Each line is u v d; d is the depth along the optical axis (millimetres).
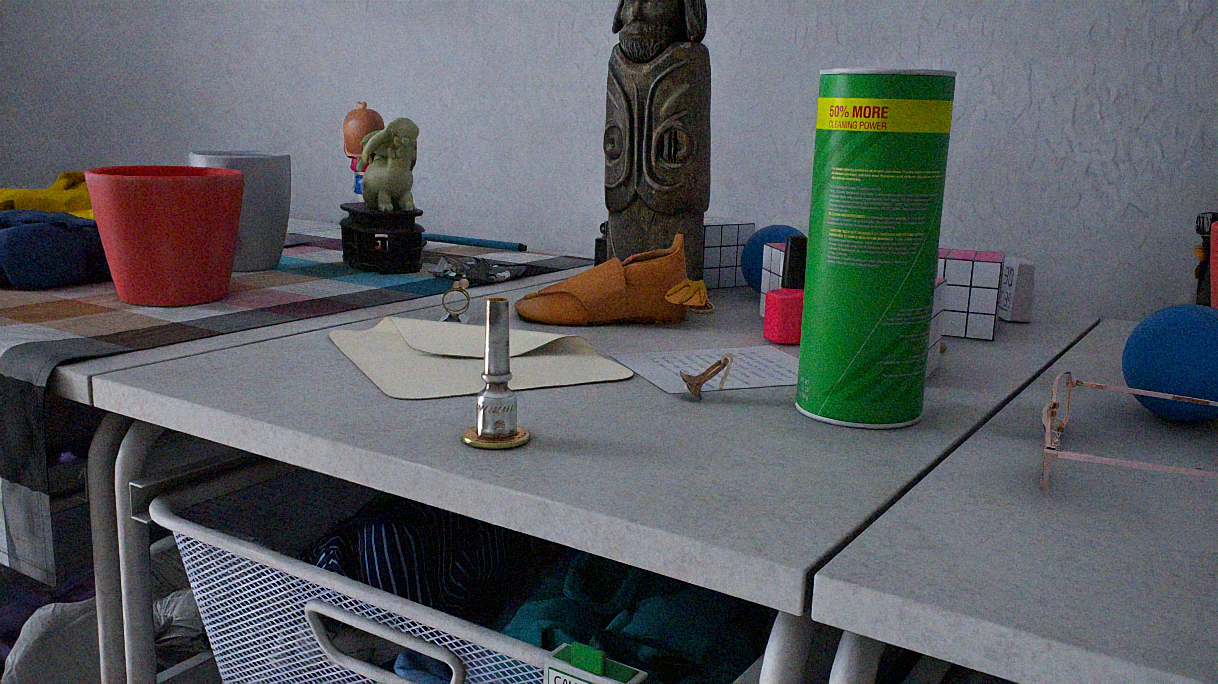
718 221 965
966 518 434
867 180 525
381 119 1095
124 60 1709
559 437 520
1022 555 400
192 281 794
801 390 572
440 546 617
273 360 651
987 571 385
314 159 1515
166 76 1660
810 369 562
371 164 967
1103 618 352
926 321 550
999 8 993
